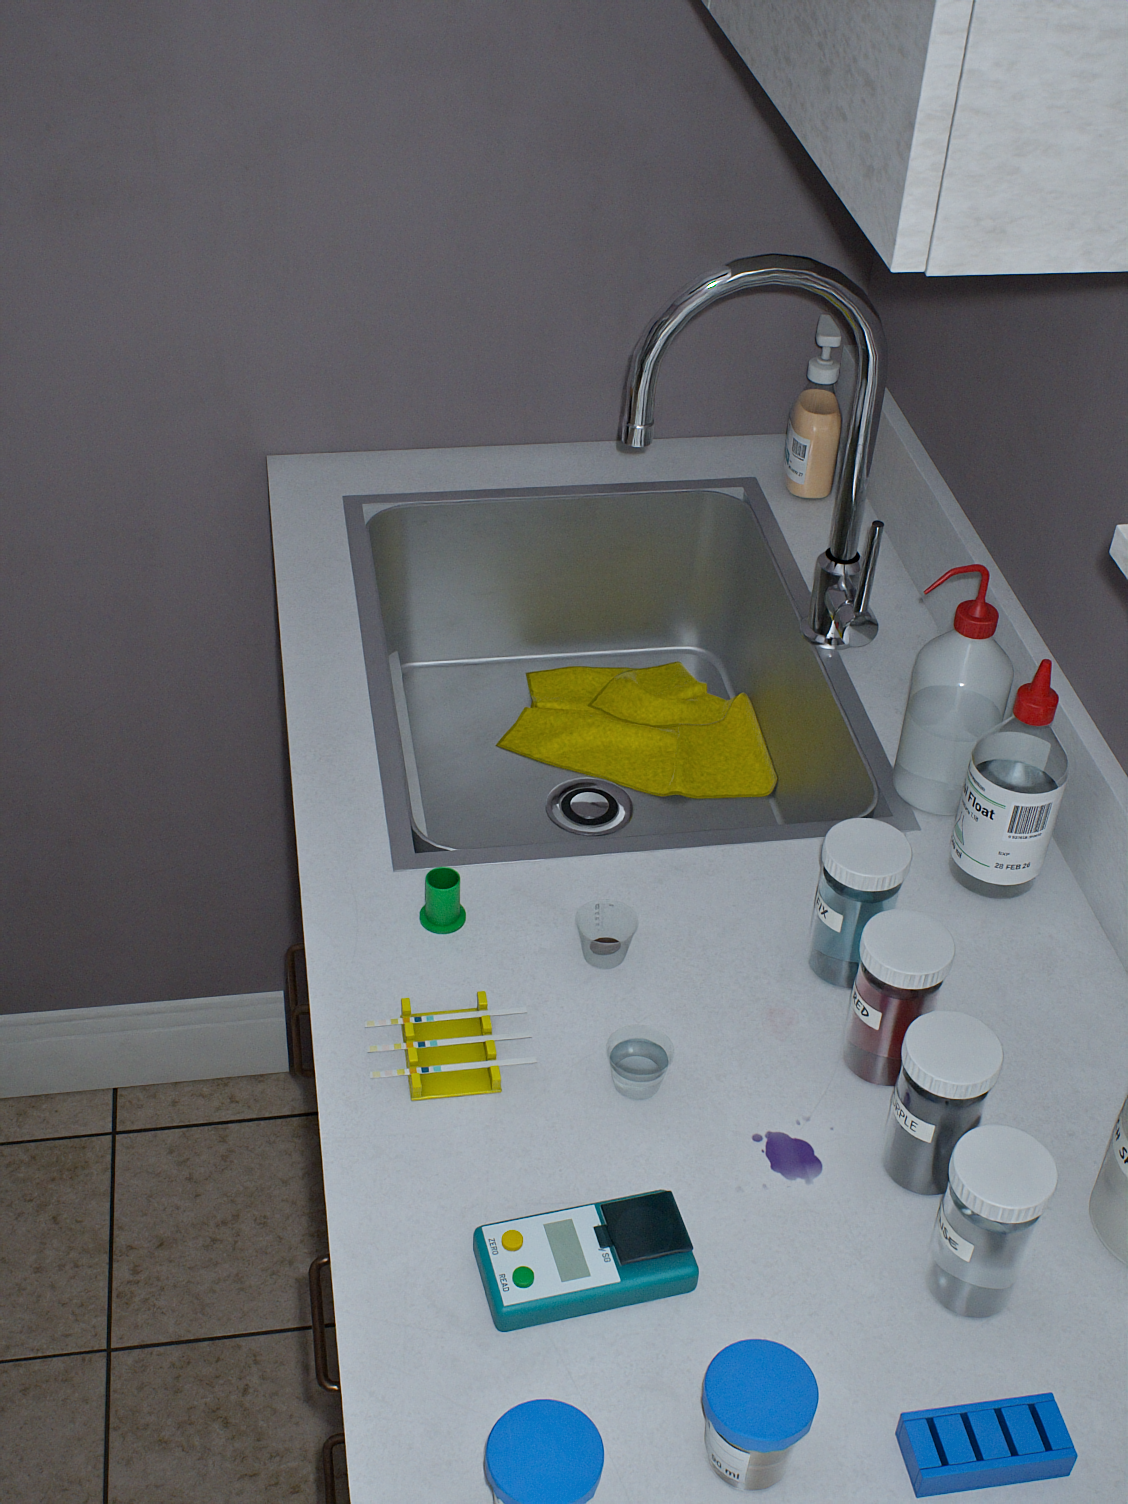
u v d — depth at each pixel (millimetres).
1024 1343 1076
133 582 1887
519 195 1692
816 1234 1129
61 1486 1927
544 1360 1052
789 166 1718
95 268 1668
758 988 1288
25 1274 2125
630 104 1654
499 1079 1191
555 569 1831
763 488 1815
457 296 1746
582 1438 944
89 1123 2300
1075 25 825
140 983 2253
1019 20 820
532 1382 1041
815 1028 1262
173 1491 1929
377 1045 1230
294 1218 2205
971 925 1348
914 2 835
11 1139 2275
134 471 1806
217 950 2239
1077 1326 1087
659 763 1766
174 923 2199
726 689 1865
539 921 1329
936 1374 1057
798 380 1867
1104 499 1340
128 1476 1939
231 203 1651
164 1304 2104
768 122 1687
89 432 1771
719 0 1164
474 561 1809
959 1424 1009
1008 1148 1045
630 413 1445
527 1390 1037
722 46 1635
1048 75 838
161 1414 1997
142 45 1550
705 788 1741
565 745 1776
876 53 889
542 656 1890
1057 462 1414
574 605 1861
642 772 1754
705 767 1765
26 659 1924
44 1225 2179
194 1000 2283
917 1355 1066
